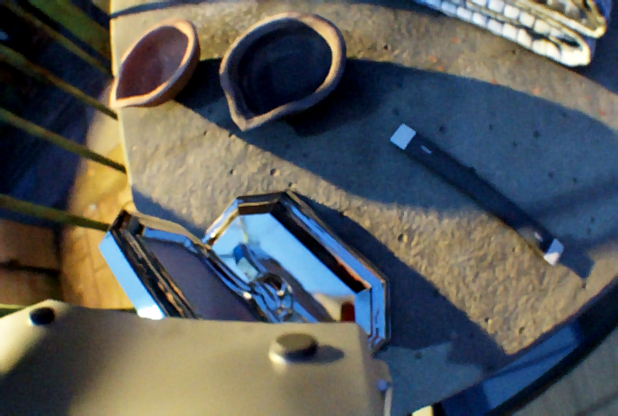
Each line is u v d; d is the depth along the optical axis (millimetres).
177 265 124
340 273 160
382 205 173
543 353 586
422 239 164
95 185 1401
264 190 193
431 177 168
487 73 169
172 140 220
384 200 173
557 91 153
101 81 1568
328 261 162
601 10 93
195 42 194
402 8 192
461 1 165
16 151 1798
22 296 1097
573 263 136
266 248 170
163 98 200
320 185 184
